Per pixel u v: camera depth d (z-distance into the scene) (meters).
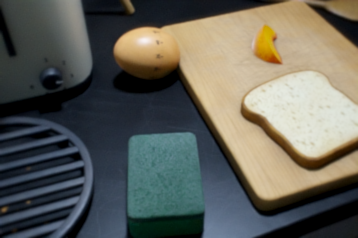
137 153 0.409
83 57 0.499
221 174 0.432
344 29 0.620
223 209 0.403
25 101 0.491
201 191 0.378
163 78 0.542
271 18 0.604
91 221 0.394
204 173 0.433
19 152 0.434
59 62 0.477
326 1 0.657
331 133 0.426
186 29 0.585
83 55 0.498
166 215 0.361
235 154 0.424
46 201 0.410
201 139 0.466
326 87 0.476
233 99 0.482
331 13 0.651
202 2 0.676
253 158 0.420
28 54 0.457
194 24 0.594
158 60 0.499
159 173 0.392
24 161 0.421
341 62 0.531
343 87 0.497
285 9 0.621
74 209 0.381
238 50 0.550
